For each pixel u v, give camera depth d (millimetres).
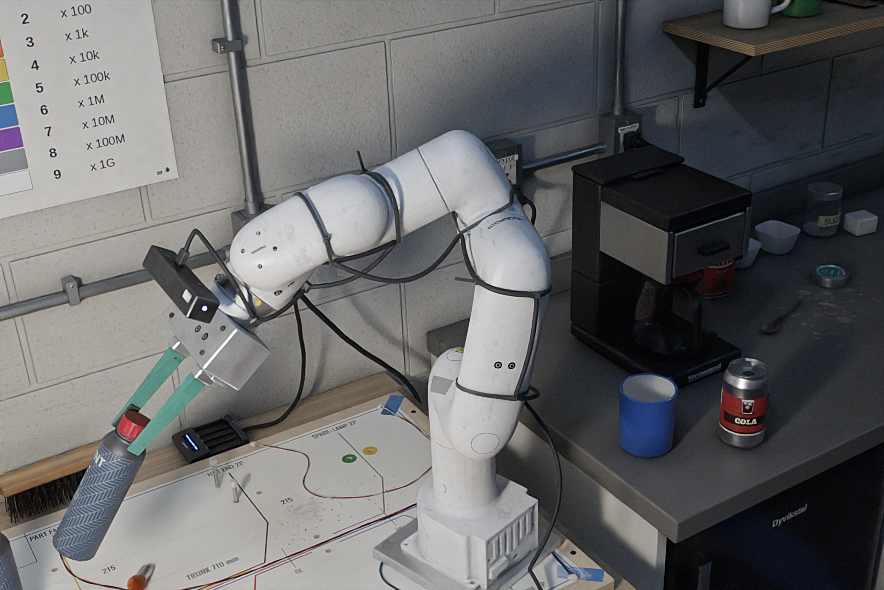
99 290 1579
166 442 1762
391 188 1171
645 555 1563
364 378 1901
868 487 1798
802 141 2305
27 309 1534
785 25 1923
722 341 1826
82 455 1619
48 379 1616
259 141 1652
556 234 2037
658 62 2013
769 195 2282
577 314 1879
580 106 1954
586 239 1798
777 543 1715
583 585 1401
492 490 1397
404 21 1707
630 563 1602
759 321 1943
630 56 1972
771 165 2287
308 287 1238
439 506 1400
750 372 1568
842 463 1728
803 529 1740
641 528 1553
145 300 1650
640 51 1980
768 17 1912
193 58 1551
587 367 1828
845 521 1799
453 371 1300
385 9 1682
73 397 1648
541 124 1928
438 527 1382
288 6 1598
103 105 1507
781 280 2080
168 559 1475
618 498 1574
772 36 1862
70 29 1447
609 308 1841
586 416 1700
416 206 1192
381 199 1165
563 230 2048
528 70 1865
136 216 1594
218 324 1188
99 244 1580
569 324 1960
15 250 1520
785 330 1912
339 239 1147
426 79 1766
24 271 1537
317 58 1652
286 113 1658
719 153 2186
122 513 1566
